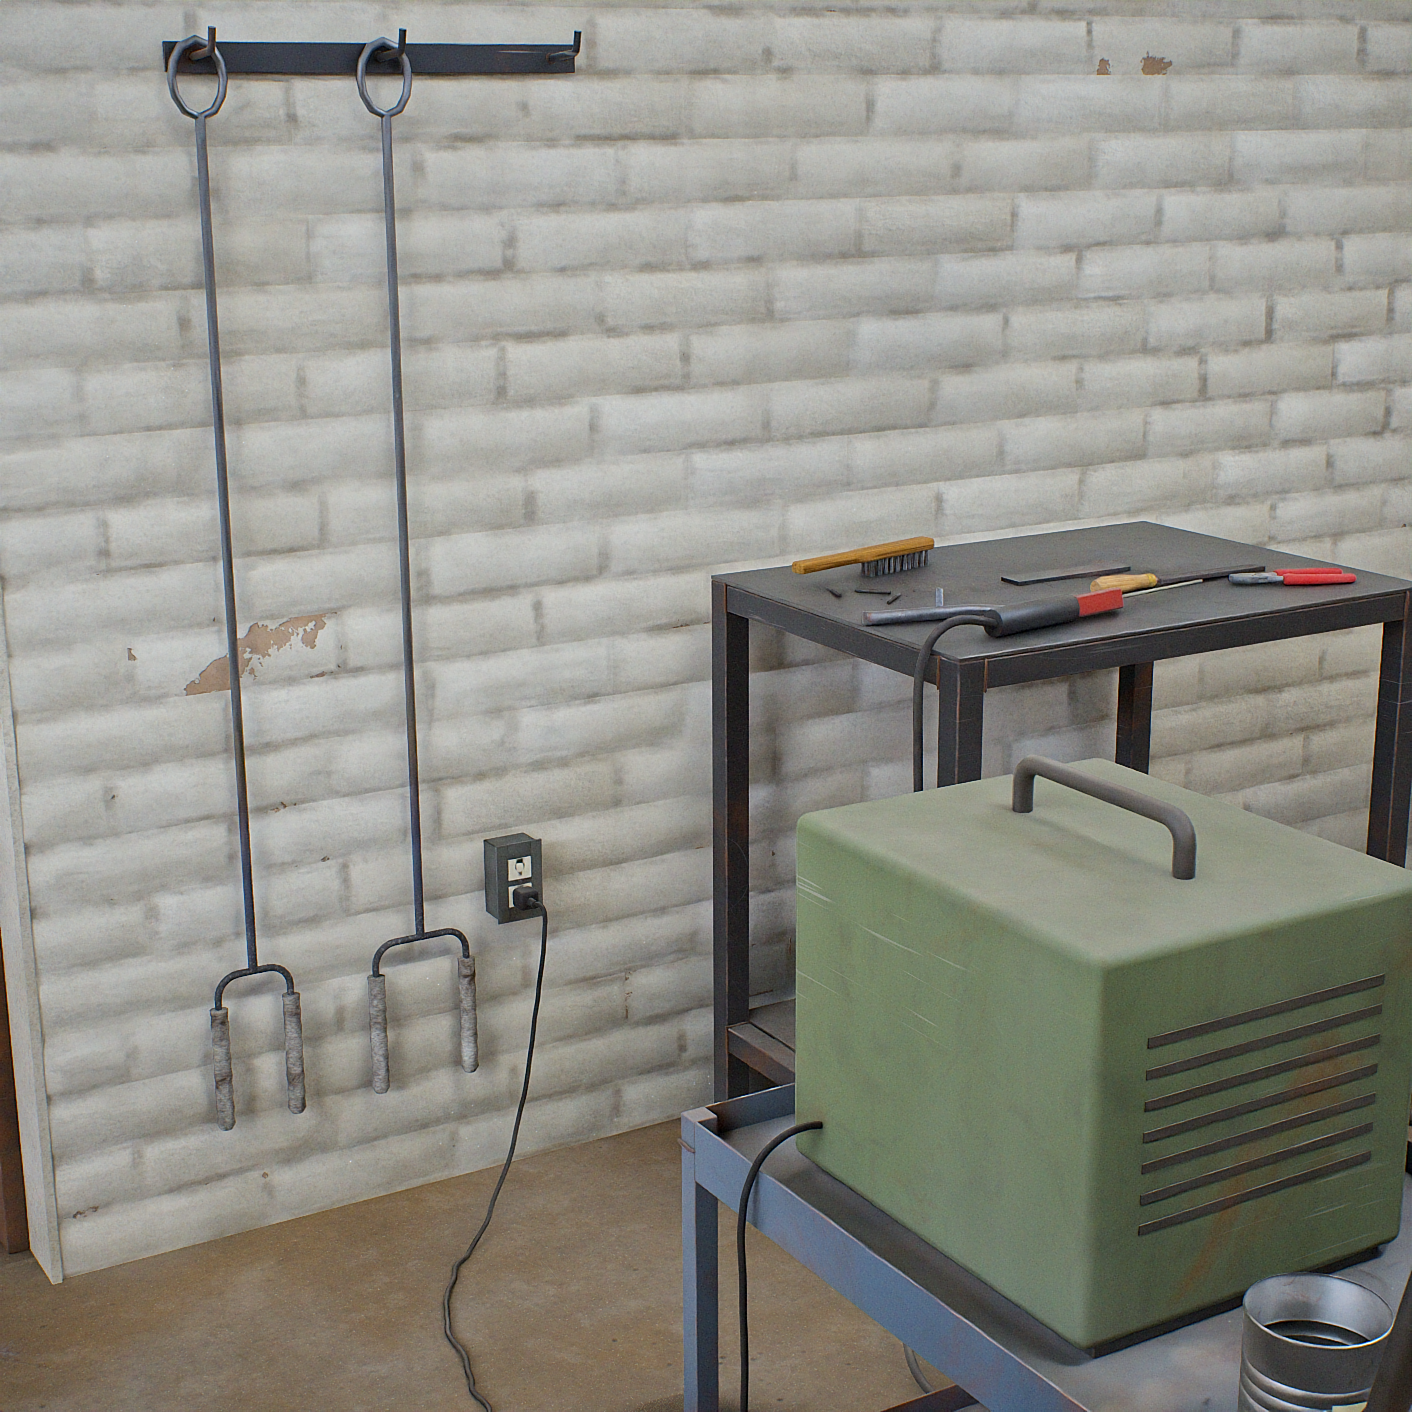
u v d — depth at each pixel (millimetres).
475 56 2881
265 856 2985
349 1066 3119
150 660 2845
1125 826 1880
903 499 3390
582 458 3102
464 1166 3253
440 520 3007
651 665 3226
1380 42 3677
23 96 2615
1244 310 3657
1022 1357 1701
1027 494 3508
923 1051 1800
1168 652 2875
